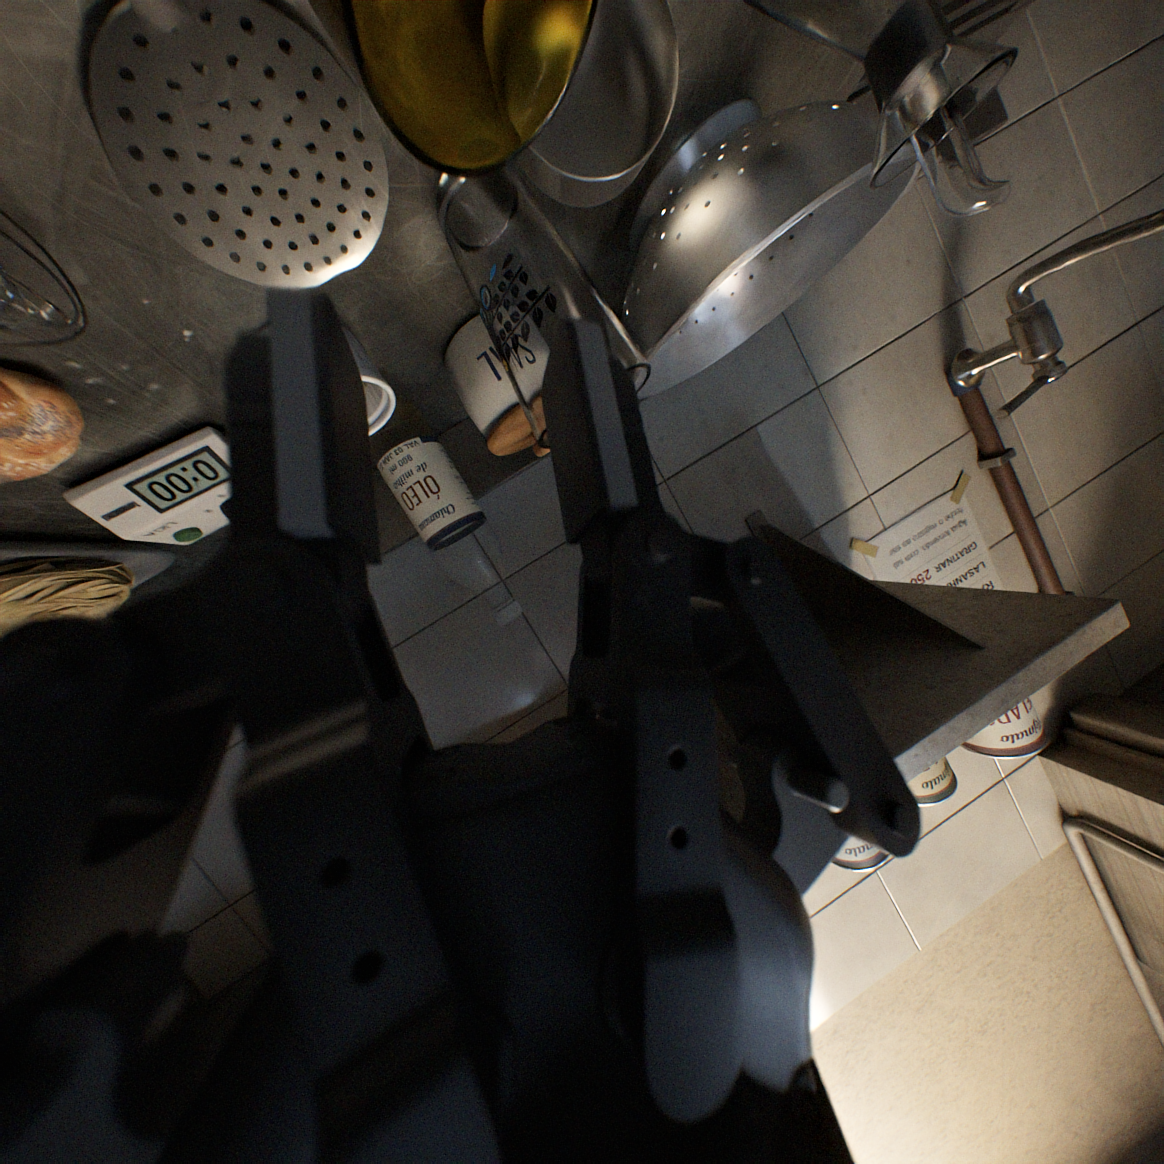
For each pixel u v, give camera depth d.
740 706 0.073
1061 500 0.639
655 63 0.166
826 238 0.361
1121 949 0.701
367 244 0.205
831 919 0.642
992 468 0.602
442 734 0.546
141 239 0.161
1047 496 0.633
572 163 0.190
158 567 0.377
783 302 0.419
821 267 0.379
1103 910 0.690
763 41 0.240
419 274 0.255
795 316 0.563
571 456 0.067
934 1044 0.694
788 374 0.568
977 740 0.392
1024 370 0.613
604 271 0.371
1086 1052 0.738
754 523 0.572
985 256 0.591
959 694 0.321
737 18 0.217
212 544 0.428
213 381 0.241
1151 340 0.636
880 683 0.378
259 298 0.210
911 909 0.659
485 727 0.552
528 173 0.172
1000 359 0.526
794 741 0.064
